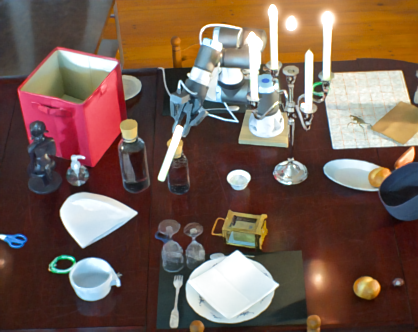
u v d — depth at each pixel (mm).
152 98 3738
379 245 3090
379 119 3563
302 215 3213
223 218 3223
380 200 3246
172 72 3855
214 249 3119
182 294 2978
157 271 3059
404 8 5515
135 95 3759
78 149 3418
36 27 4751
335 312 2893
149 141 3544
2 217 3282
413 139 3467
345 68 3820
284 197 3283
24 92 3341
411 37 5290
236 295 2942
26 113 3412
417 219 3168
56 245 3169
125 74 3867
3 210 3308
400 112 3579
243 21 5492
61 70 3600
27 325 2917
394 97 3657
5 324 2924
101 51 5055
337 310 2899
